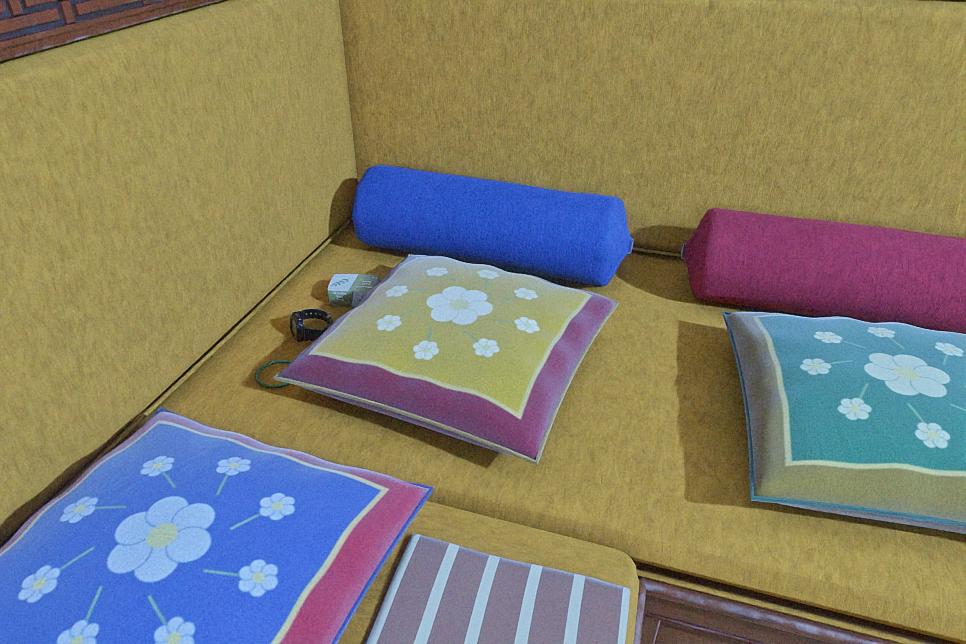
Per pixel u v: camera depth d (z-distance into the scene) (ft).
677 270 4.359
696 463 2.960
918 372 2.870
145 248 2.959
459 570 2.494
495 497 2.847
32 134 2.353
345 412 3.232
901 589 2.478
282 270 4.089
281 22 3.648
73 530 2.198
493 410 2.809
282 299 4.066
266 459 2.520
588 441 3.073
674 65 3.821
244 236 3.648
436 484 2.909
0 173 2.264
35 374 2.530
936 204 3.805
